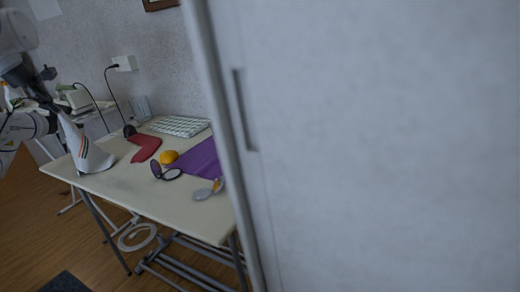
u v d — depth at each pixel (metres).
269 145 0.414
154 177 0.879
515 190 0.268
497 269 0.317
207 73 0.377
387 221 0.366
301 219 0.456
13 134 0.851
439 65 0.252
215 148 0.998
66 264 1.607
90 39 1.513
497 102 0.242
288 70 0.337
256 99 0.385
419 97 0.274
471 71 0.241
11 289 1.502
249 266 0.575
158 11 1.148
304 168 0.400
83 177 0.960
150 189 0.818
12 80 0.783
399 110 0.290
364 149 0.334
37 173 2.856
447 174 0.295
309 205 0.431
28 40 0.652
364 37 0.274
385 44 0.267
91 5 1.365
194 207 0.705
